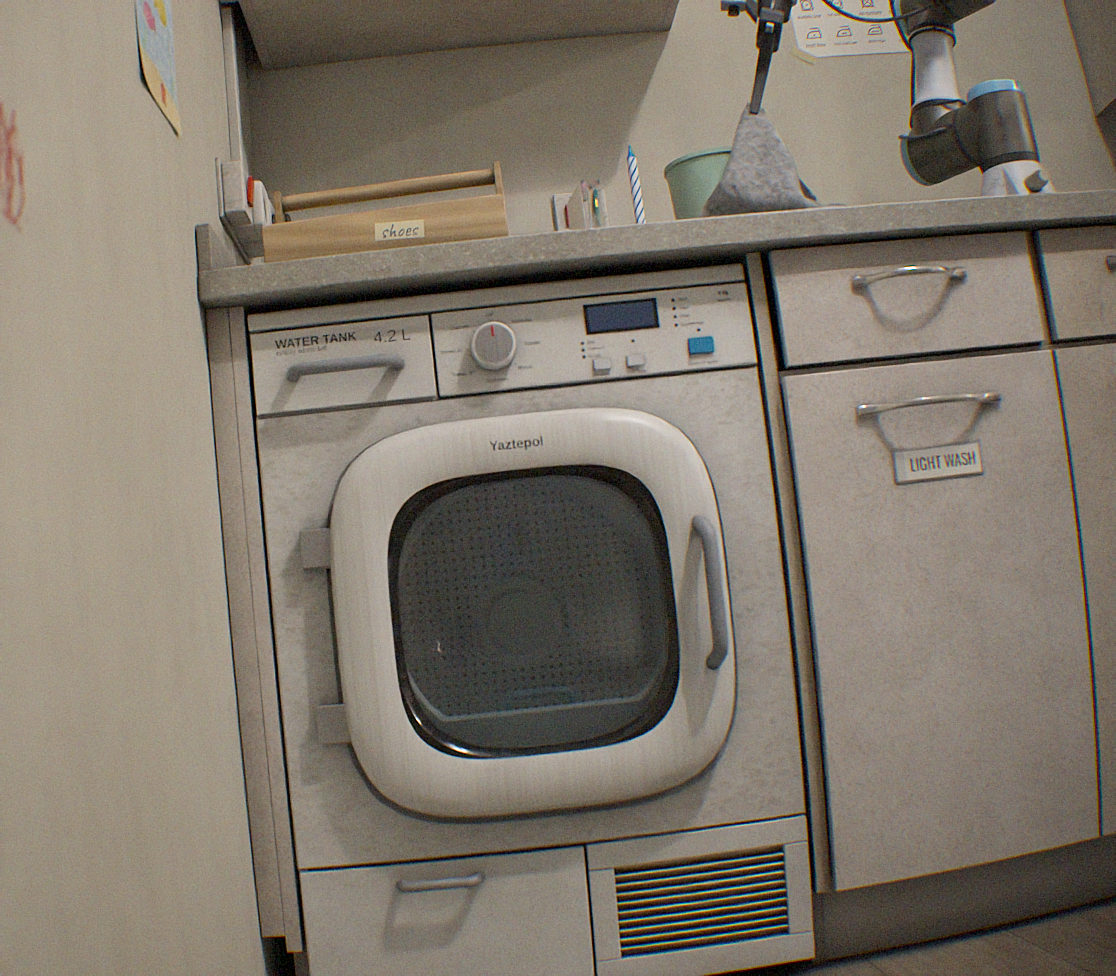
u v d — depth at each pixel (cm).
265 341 169.0
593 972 156.5
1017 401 160.5
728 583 162.0
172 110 159.4
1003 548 158.3
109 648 108.1
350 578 160.5
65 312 105.4
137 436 126.6
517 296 167.8
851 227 162.5
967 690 156.3
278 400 168.0
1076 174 226.7
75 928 88.9
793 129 231.1
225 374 169.2
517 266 164.8
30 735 85.6
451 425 162.8
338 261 166.0
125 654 113.1
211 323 170.2
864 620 158.4
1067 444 159.8
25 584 88.5
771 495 162.9
